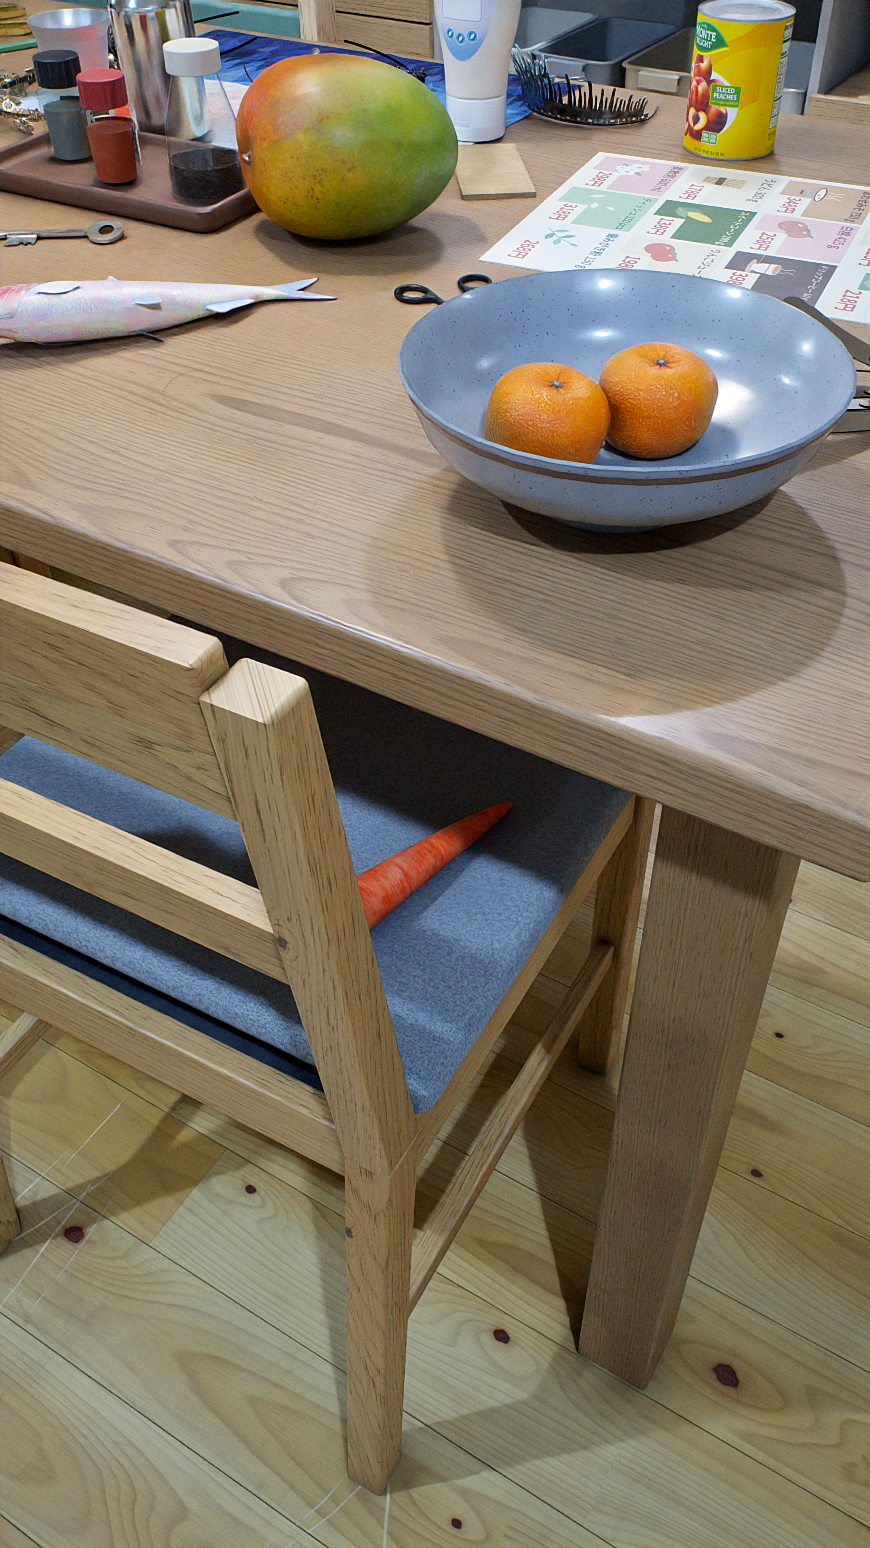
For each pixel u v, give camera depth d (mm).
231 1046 823
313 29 1365
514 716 542
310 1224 1102
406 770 895
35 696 491
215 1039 767
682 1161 763
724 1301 1049
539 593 585
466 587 589
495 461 553
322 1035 587
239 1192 1124
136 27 995
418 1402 992
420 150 845
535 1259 1077
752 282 847
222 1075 753
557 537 620
